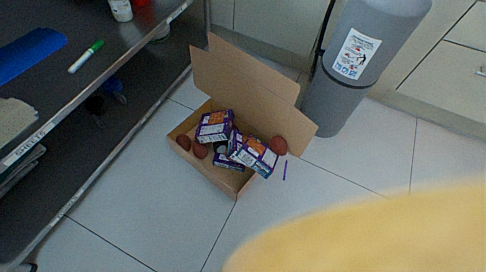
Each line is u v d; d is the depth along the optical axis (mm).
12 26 747
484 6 736
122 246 820
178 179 956
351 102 891
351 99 876
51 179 786
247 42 1322
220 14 1182
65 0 834
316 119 1023
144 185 935
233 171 986
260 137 997
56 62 681
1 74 643
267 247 92
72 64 681
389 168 1037
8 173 725
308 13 985
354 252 60
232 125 1037
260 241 101
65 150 841
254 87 815
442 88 969
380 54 704
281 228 93
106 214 870
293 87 695
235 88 891
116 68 705
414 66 953
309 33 1049
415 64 946
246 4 1079
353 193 968
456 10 770
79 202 887
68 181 785
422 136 1136
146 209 888
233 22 1190
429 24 828
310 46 1094
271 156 861
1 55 678
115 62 695
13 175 757
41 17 779
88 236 830
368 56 715
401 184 1001
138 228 852
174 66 1085
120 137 881
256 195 941
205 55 878
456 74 908
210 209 902
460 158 1085
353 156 1057
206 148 984
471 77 894
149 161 988
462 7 759
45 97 616
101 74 668
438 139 1132
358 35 687
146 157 996
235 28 1205
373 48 691
